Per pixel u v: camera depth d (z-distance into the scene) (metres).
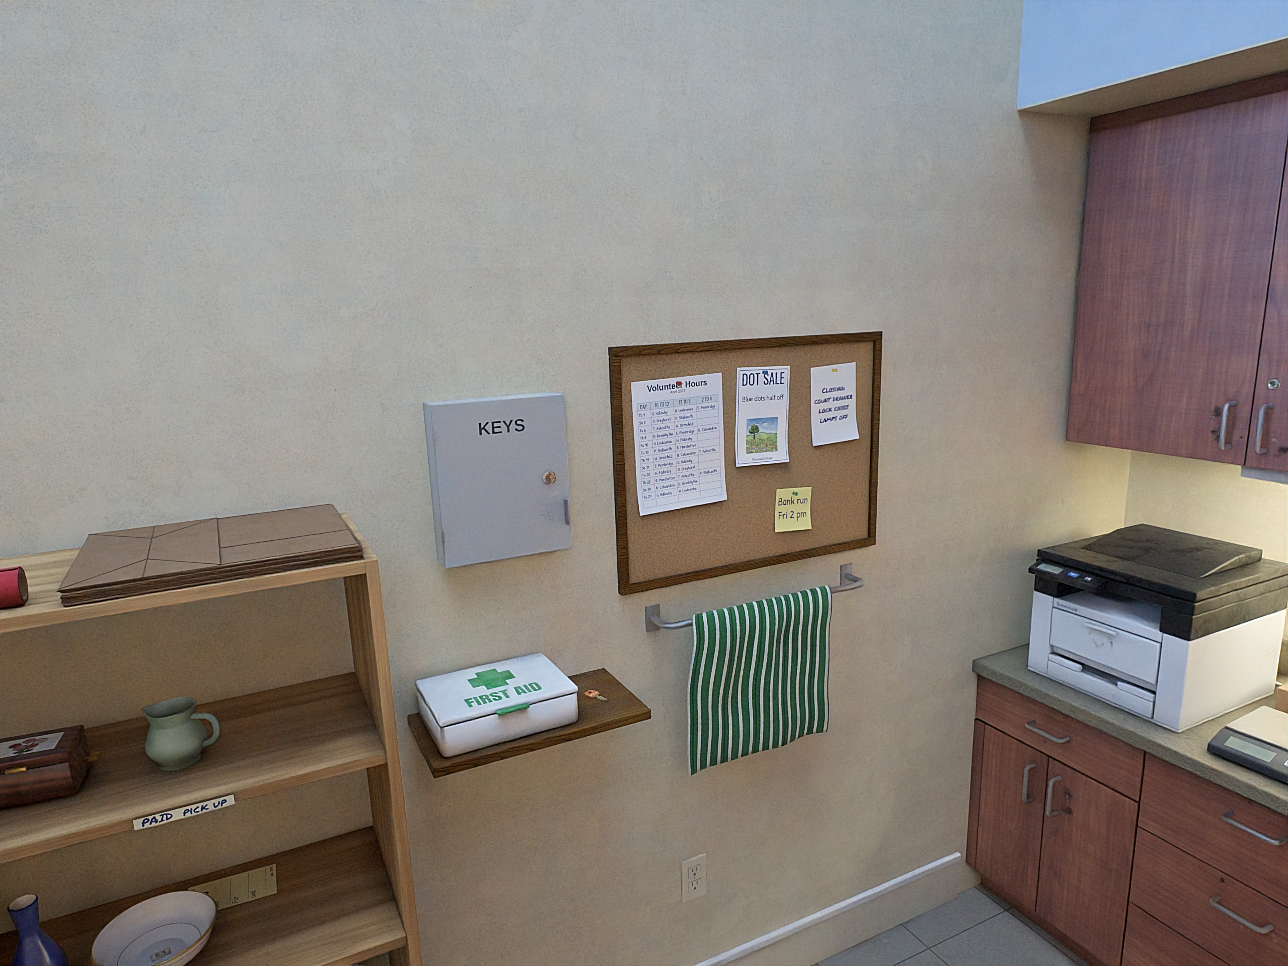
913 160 1.884
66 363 1.244
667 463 1.731
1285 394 1.781
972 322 2.060
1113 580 1.968
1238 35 1.557
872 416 1.954
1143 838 1.927
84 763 1.179
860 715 2.142
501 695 1.494
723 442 1.783
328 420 1.425
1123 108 2.019
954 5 1.854
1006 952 2.239
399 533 1.517
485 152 1.459
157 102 1.234
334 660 1.507
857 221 1.846
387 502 1.497
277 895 1.394
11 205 1.180
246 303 1.336
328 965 1.245
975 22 1.889
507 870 1.754
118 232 1.242
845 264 1.853
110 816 1.087
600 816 1.835
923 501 2.100
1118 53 1.760
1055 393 2.247
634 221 1.608
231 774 1.177
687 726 1.897
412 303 1.451
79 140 1.201
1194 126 1.873
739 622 1.791
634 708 1.581
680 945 2.013
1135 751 1.917
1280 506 2.109
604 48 1.519
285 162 1.323
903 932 2.323
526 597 1.655
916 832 2.330
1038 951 2.239
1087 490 2.386
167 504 1.339
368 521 1.488
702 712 1.791
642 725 1.840
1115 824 1.988
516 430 1.509
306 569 1.121
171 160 1.255
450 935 1.722
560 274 1.562
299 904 1.371
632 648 1.790
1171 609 1.850
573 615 1.711
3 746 1.138
